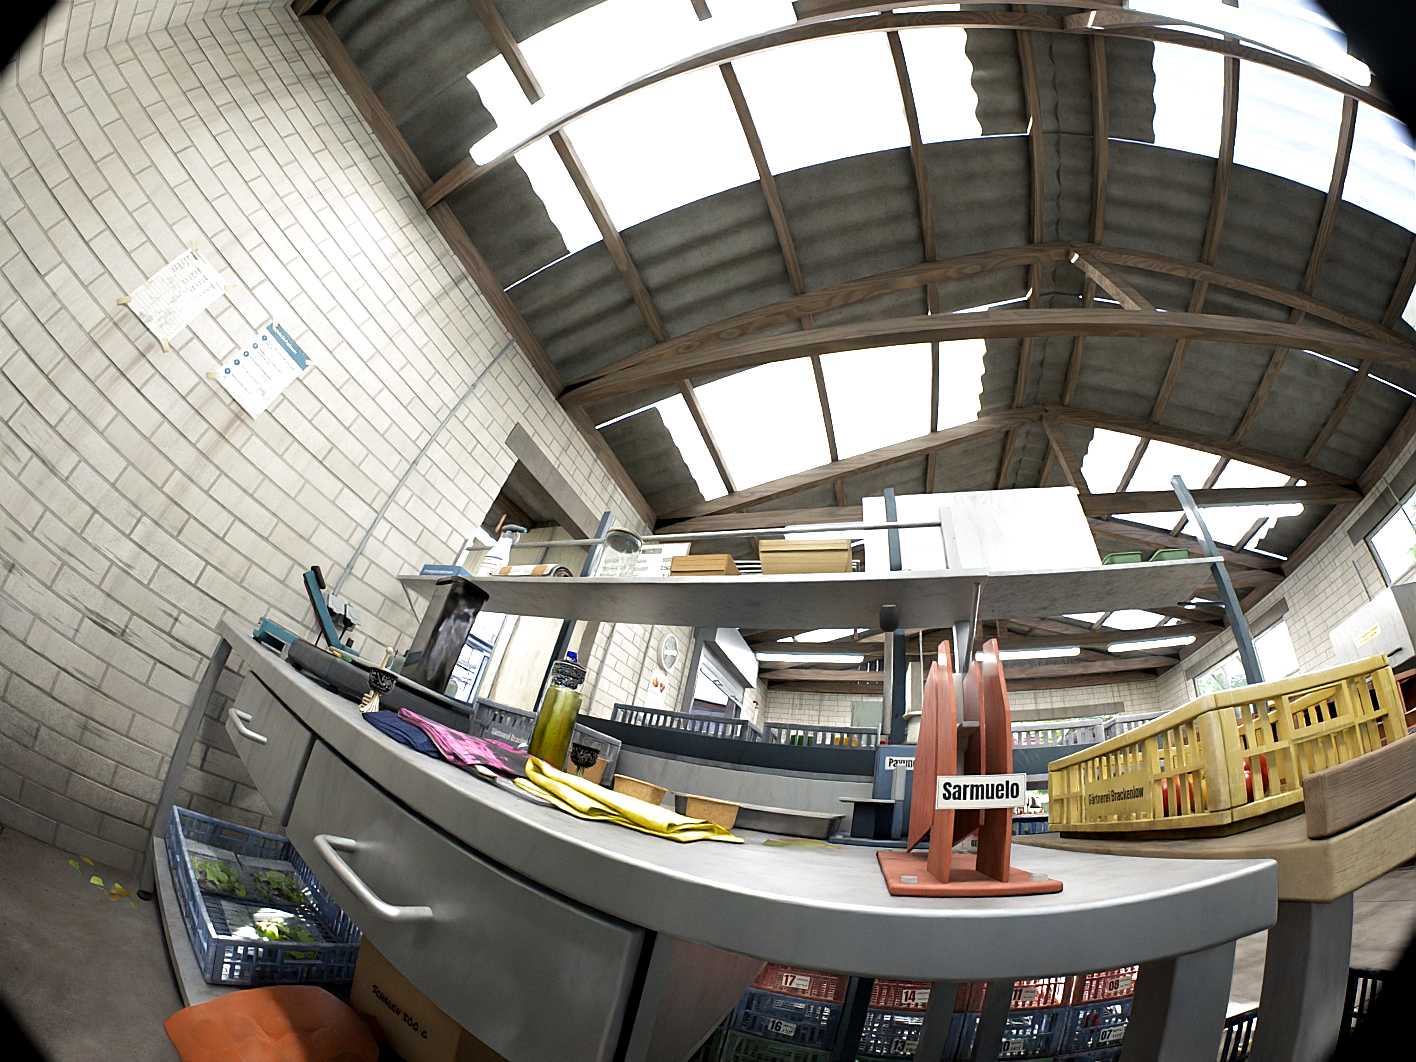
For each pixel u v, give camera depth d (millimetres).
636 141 1475
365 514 1311
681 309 2219
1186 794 172
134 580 567
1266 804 99
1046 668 4329
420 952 173
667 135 1471
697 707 8001
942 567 979
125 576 541
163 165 389
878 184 1632
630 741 1022
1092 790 332
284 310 948
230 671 812
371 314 1270
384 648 1346
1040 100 1070
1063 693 4549
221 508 825
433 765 286
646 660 3146
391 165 1185
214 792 668
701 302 2194
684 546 1198
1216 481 1926
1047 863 198
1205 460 1955
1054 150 1292
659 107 1370
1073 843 295
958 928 110
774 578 786
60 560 362
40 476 301
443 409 1637
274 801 303
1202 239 1022
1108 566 745
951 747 187
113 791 382
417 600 1505
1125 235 1398
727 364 1942
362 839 242
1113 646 3245
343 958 496
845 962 118
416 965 167
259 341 884
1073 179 1361
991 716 209
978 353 2418
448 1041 334
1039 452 3084
